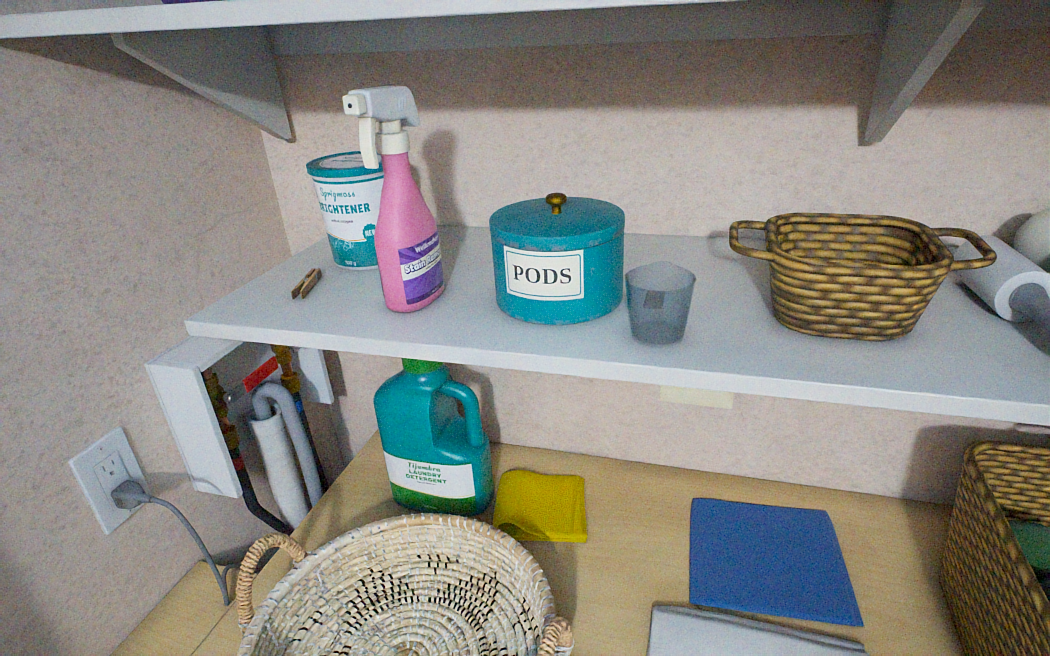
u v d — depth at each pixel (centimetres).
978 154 71.5
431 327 64.0
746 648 72.8
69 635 72.7
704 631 75.0
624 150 82.1
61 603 71.5
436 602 81.5
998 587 63.5
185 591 85.9
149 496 75.7
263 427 94.0
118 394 76.1
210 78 76.6
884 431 90.9
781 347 57.0
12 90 61.8
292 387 100.9
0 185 61.5
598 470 103.9
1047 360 52.9
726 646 73.2
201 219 86.0
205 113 85.0
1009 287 57.6
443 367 88.9
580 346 58.9
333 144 93.2
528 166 86.6
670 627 75.8
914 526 89.9
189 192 83.6
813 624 76.8
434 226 67.5
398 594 82.6
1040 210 72.5
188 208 83.7
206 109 85.1
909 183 74.8
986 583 66.4
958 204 74.5
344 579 84.1
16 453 65.2
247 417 95.0
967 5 45.3
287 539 77.2
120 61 72.5
